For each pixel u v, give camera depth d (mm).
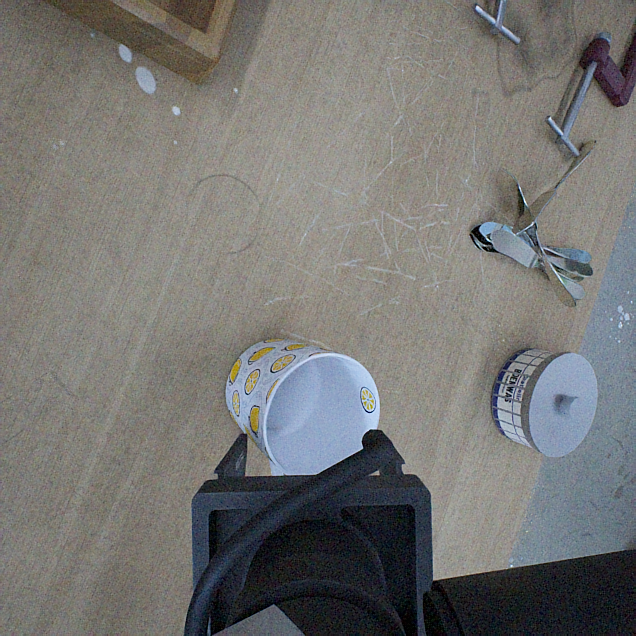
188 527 338
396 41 375
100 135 286
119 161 292
